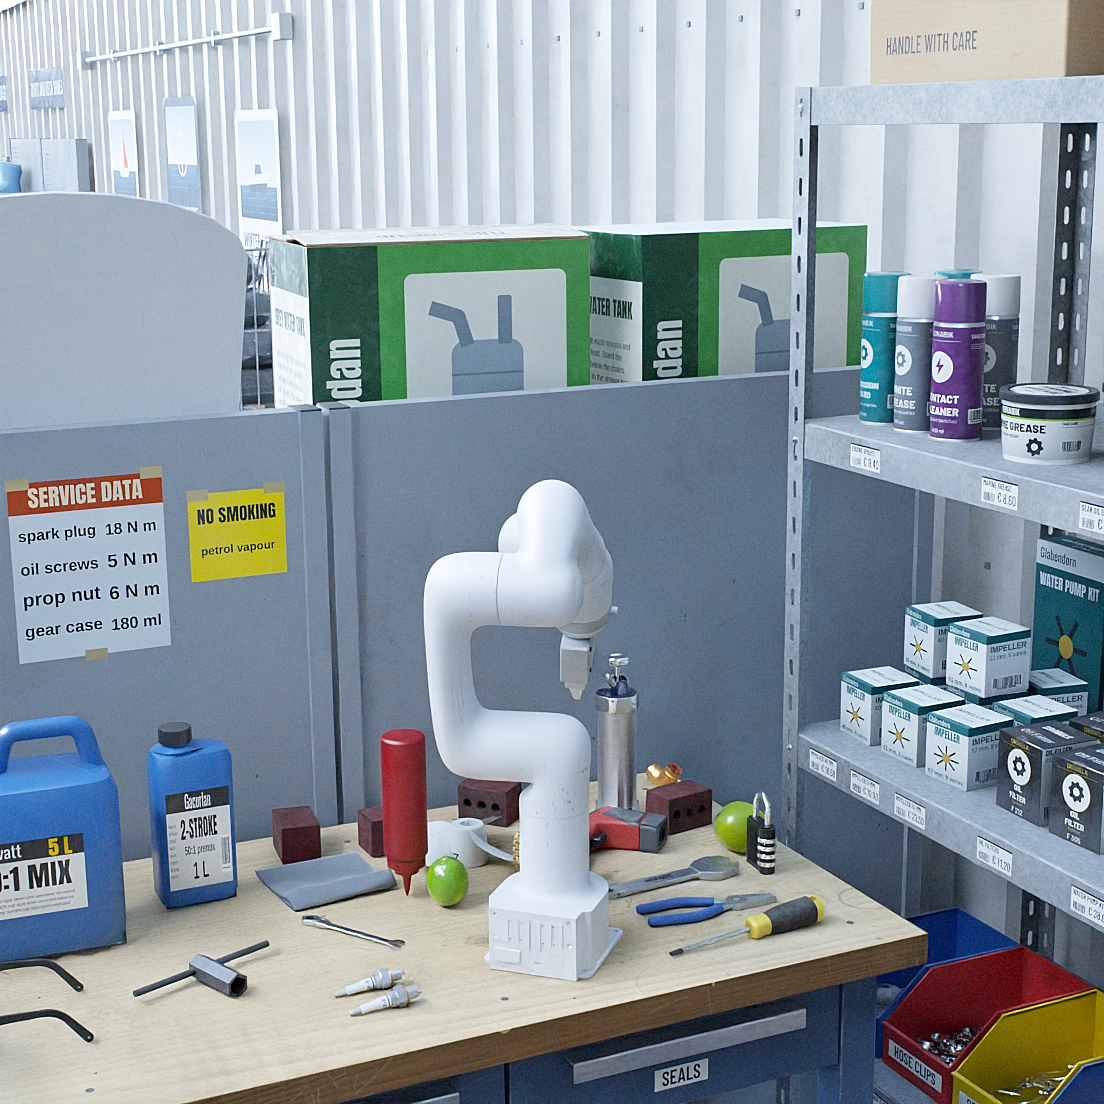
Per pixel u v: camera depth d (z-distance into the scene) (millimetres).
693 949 2167
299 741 2575
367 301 2630
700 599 2807
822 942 2193
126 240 2348
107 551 2407
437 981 2104
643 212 3989
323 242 2598
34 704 2407
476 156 4729
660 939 2206
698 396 2737
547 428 2642
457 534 2615
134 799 2490
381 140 5266
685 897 2294
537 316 2722
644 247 2747
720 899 2295
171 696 2484
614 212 4049
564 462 2664
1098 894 2088
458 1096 1999
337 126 5597
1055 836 2242
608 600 2289
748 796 2917
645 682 2795
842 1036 2246
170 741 2266
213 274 2410
